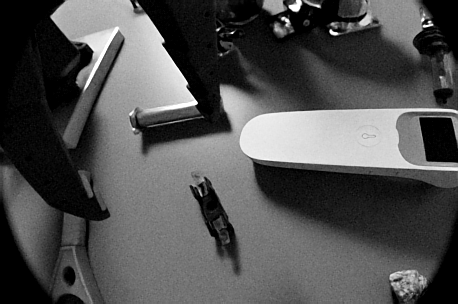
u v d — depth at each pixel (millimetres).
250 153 134
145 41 250
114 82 225
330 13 181
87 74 213
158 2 53
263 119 142
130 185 164
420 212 118
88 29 304
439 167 88
